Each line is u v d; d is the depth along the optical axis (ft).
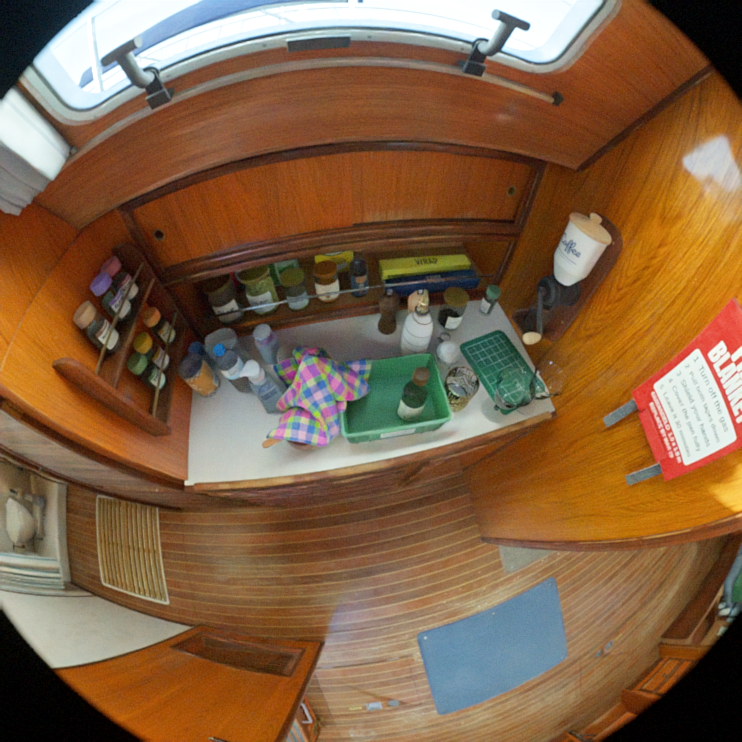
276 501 2.890
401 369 2.225
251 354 2.416
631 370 1.264
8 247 0.357
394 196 1.764
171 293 1.807
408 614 3.142
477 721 1.406
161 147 0.732
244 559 3.575
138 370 1.304
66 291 0.780
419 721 1.608
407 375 2.298
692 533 0.555
